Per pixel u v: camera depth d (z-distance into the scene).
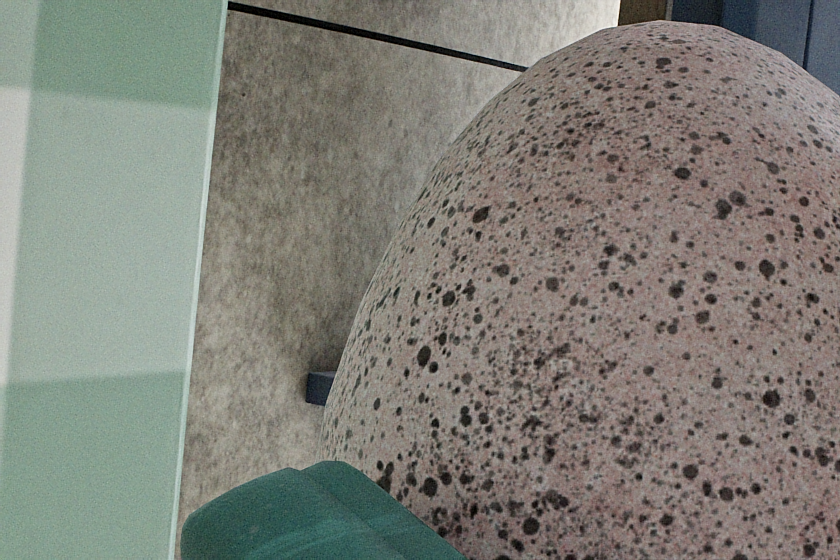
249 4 1.484
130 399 0.361
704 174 0.107
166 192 0.355
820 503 0.102
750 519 0.102
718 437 0.103
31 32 0.311
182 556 0.107
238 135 1.517
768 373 0.103
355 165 1.677
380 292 0.122
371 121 1.682
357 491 0.101
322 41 1.584
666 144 0.108
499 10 1.832
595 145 0.110
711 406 0.103
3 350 0.327
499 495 0.107
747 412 0.103
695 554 0.103
